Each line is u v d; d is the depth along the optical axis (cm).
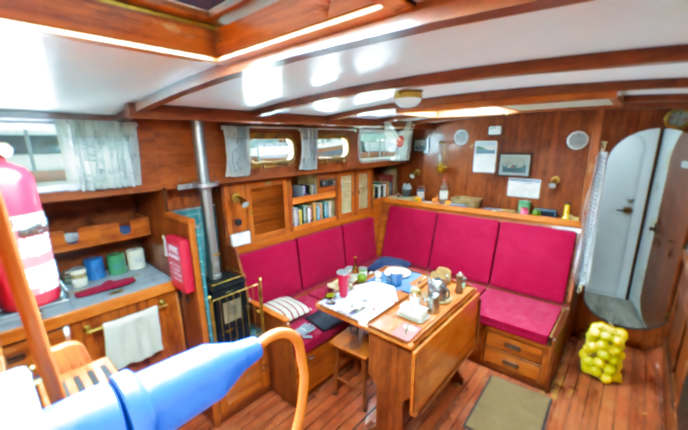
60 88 116.6
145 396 23.8
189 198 224.9
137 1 74.6
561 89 143.3
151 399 24.2
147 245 227.2
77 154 155.1
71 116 155.9
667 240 278.6
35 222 73.4
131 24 75.9
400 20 58.7
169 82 118.5
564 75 122.2
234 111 183.8
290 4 69.9
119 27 74.4
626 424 204.9
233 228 242.2
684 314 218.6
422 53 90.8
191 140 198.8
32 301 24.2
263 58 84.9
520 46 83.2
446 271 229.7
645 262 329.1
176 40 83.4
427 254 337.0
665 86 122.6
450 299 207.4
